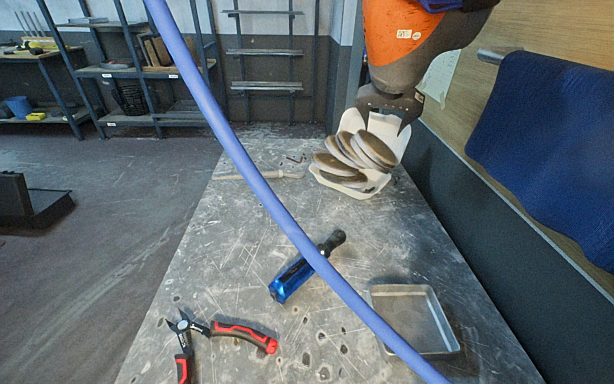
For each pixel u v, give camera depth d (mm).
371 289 491
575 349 376
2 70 3017
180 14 2754
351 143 730
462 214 628
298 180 817
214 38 2849
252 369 397
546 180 303
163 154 2687
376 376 392
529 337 450
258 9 2749
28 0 2647
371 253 584
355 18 2150
